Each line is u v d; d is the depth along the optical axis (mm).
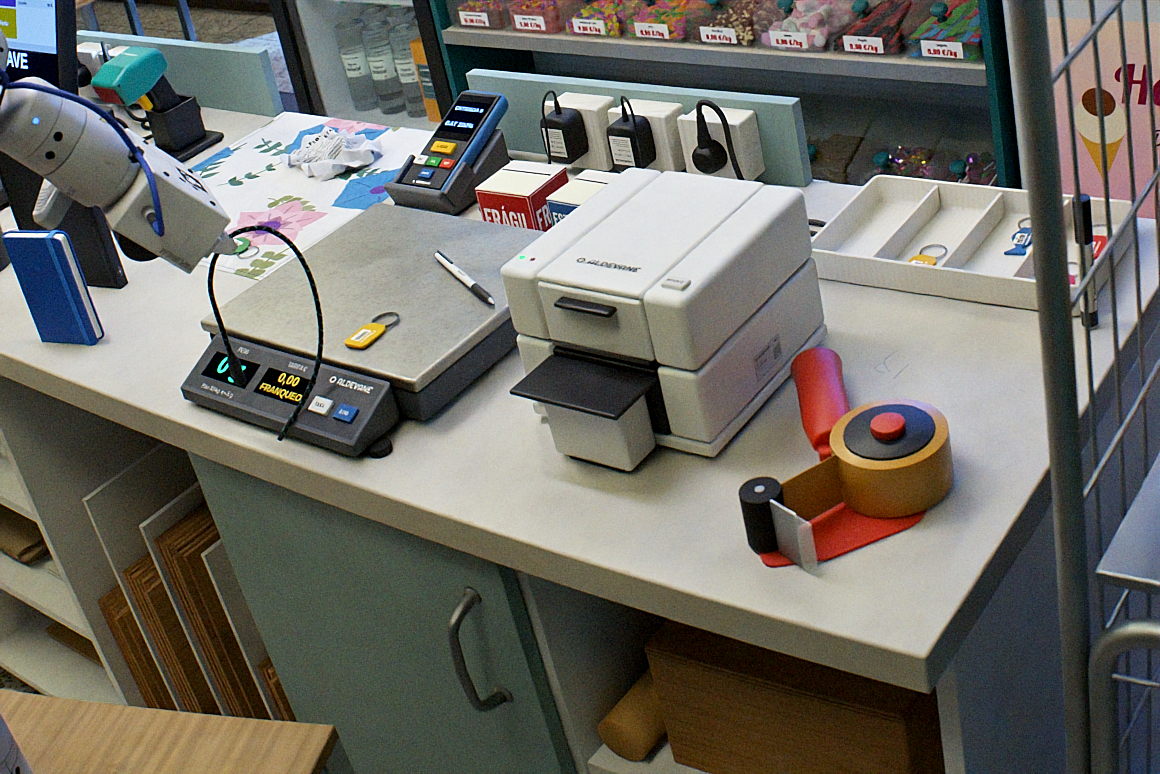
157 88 2161
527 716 1389
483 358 1483
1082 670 985
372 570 1437
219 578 1749
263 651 1805
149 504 1959
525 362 1383
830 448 1238
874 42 2977
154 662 2009
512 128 1996
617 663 1448
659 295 1259
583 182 1714
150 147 1343
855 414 1237
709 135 1745
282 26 3960
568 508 1271
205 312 1720
